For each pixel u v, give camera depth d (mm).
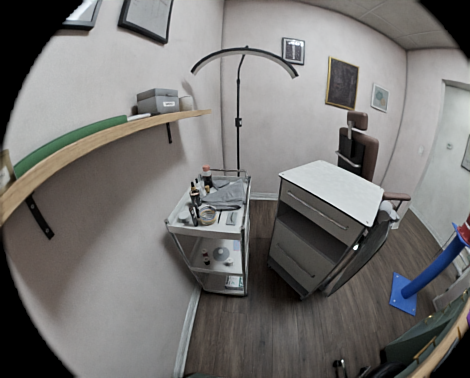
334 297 859
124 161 335
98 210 244
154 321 385
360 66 938
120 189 328
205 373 403
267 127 1482
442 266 348
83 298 130
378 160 1554
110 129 138
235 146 1620
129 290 311
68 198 149
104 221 263
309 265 689
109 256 264
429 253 914
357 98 1170
